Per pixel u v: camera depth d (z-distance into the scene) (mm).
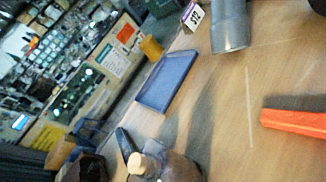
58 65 4268
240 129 159
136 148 256
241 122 163
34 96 4221
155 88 323
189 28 385
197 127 197
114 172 260
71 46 4361
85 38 4688
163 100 278
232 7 178
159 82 326
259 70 184
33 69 3958
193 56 278
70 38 4348
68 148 1928
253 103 166
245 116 164
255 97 168
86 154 274
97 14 4827
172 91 257
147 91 339
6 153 1805
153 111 285
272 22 213
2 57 3678
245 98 175
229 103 186
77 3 4421
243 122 162
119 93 2726
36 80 4196
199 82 244
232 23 179
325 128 104
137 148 255
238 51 225
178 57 332
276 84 161
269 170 125
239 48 222
